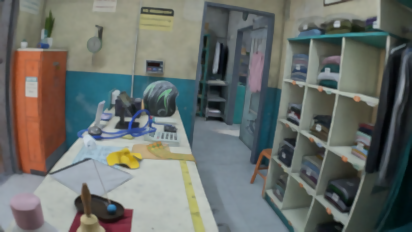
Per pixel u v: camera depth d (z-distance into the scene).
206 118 5.748
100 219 0.611
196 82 3.167
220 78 6.421
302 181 1.914
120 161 0.993
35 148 2.204
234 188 2.759
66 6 2.676
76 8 2.710
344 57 1.520
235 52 5.406
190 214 0.733
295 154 2.050
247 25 4.733
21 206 0.190
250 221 2.126
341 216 1.378
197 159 3.506
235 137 4.759
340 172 1.688
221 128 5.299
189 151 1.283
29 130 2.160
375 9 1.607
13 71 1.997
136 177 0.926
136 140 1.340
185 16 2.999
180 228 0.655
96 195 0.715
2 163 2.238
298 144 2.038
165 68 3.069
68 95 2.885
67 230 0.536
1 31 1.842
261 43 4.007
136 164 1.024
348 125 1.622
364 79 1.585
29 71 2.065
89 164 0.948
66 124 2.940
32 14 2.334
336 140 1.622
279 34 3.263
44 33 2.286
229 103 5.584
